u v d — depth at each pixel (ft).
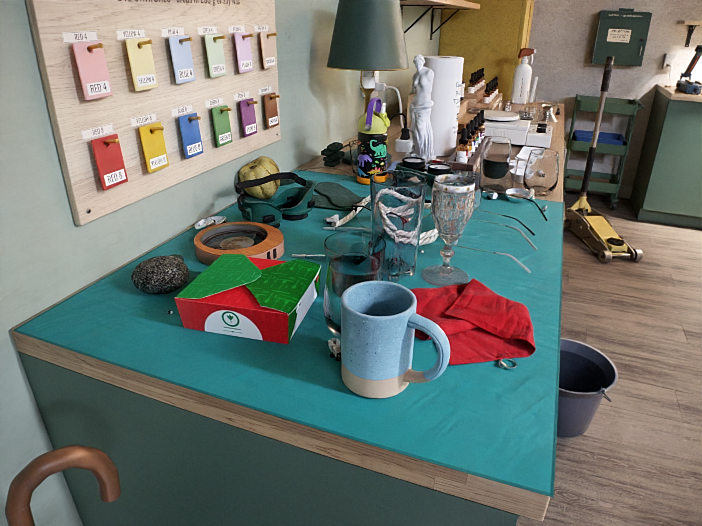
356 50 4.073
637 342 7.169
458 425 1.683
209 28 3.023
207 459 1.999
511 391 1.837
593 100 12.283
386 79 6.517
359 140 3.958
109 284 2.549
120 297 2.432
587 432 5.586
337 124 5.268
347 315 1.701
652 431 5.580
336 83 5.065
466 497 1.556
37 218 2.229
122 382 2.001
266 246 2.783
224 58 3.130
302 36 4.241
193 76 2.882
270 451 1.823
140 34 2.529
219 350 2.054
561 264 2.795
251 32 3.444
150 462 2.180
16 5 1.954
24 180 2.136
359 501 1.755
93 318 2.258
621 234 10.836
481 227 3.280
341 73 5.139
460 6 6.778
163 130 2.818
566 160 12.323
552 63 12.479
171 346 2.074
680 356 6.855
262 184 3.574
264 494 1.952
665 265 9.464
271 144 4.076
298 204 3.293
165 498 2.265
